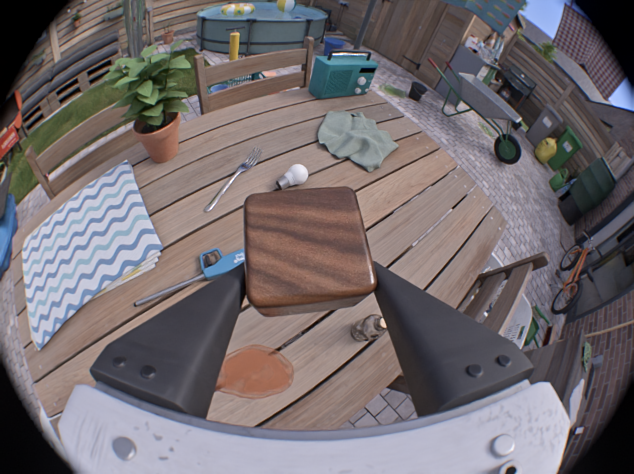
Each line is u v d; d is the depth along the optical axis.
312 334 0.400
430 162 0.703
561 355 0.818
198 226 0.446
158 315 0.068
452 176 0.700
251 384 0.337
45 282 0.273
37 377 0.164
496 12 0.638
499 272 0.592
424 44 2.555
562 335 1.373
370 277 0.101
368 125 0.714
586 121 2.249
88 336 0.280
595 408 0.405
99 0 0.910
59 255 0.314
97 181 0.413
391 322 0.083
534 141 3.316
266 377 0.348
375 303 0.450
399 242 0.529
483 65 2.129
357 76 0.716
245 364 0.351
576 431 0.394
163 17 2.046
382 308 0.096
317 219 0.110
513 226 1.859
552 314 1.493
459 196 0.661
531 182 2.484
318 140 0.635
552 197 2.573
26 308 0.223
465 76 2.155
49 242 0.312
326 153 0.611
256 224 0.106
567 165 3.140
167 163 0.498
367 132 0.638
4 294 0.508
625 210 1.269
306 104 0.707
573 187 2.197
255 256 0.100
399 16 2.503
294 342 0.387
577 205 2.145
